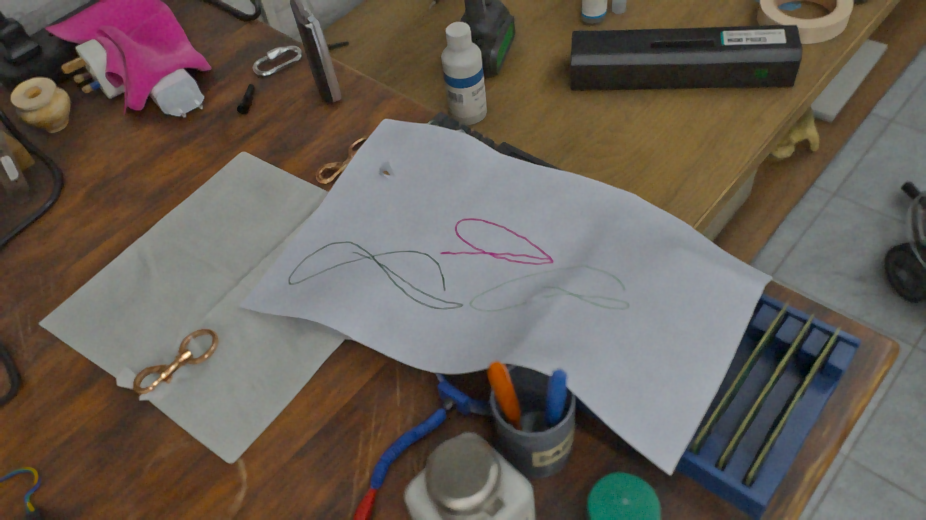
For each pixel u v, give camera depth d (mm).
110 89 836
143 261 704
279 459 573
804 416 548
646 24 1135
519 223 673
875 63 1860
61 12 916
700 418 521
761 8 1091
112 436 600
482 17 1051
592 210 671
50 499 574
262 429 589
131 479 577
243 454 579
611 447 553
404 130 754
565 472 545
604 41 1038
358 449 572
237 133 801
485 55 1065
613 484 506
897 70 1839
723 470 530
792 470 531
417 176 721
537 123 1032
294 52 876
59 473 586
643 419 514
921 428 1523
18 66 848
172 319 661
